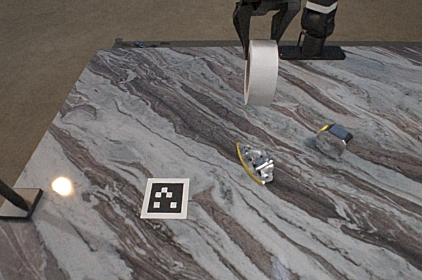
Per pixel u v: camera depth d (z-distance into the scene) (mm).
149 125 603
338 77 706
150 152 549
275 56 408
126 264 401
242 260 400
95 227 442
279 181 493
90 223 447
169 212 457
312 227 431
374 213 443
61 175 516
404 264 387
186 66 761
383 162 514
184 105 646
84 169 524
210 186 490
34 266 401
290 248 410
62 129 603
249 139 565
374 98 644
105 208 465
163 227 439
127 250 415
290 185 486
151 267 397
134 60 792
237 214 451
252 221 442
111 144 567
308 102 641
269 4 385
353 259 395
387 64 743
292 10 381
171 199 474
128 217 453
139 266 398
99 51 836
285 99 650
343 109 620
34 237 432
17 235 435
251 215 449
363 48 804
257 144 555
